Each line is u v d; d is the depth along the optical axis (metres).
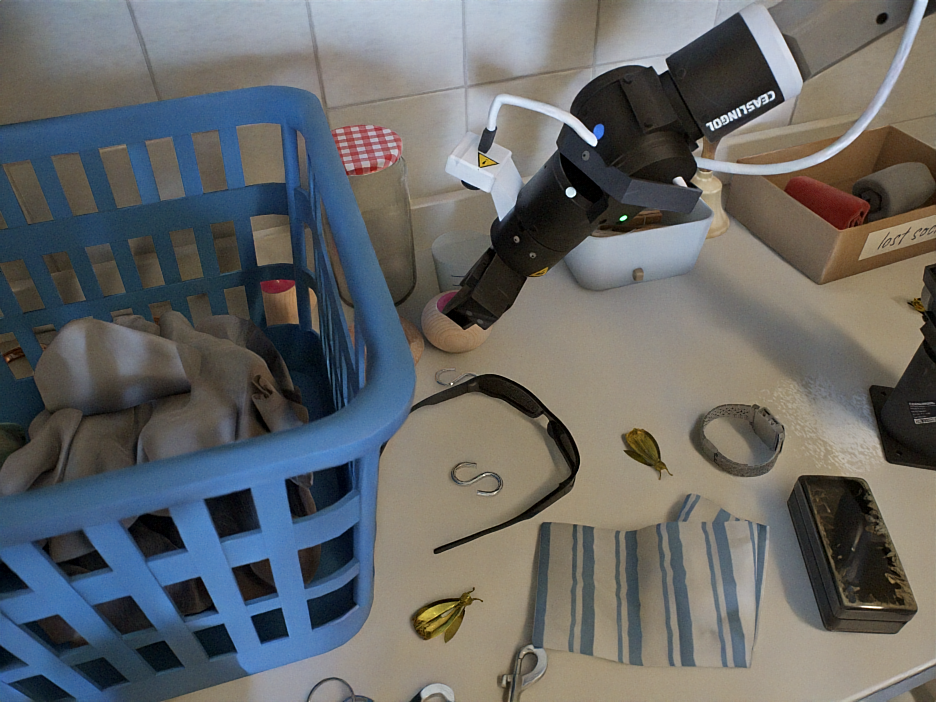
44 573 0.296
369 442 0.281
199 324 0.574
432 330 0.665
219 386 0.454
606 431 0.608
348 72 0.693
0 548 0.257
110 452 0.429
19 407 0.618
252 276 0.613
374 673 0.459
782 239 0.781
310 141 0.473
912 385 0.556
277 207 0.580
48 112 0.625
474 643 0.473
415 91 0.728
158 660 0.465
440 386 0.653
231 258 0.742
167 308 0.751
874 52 0.896
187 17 0.614
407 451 0.597
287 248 0.757
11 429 0.582
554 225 0.471
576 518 0.544
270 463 0.269
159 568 0.323
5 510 0.251
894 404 0.581
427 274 0.783
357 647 0.473
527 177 0.818
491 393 0.633
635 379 0.653
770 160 0.837
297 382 0.657
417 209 0.780
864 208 0.771
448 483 0.572
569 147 0.441
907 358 0.664
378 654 0.469
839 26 0.362
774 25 0.369
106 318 0.595
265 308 0.693
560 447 0.591
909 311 0.714
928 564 0.505
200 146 0.691
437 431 0.613
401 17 0.675
